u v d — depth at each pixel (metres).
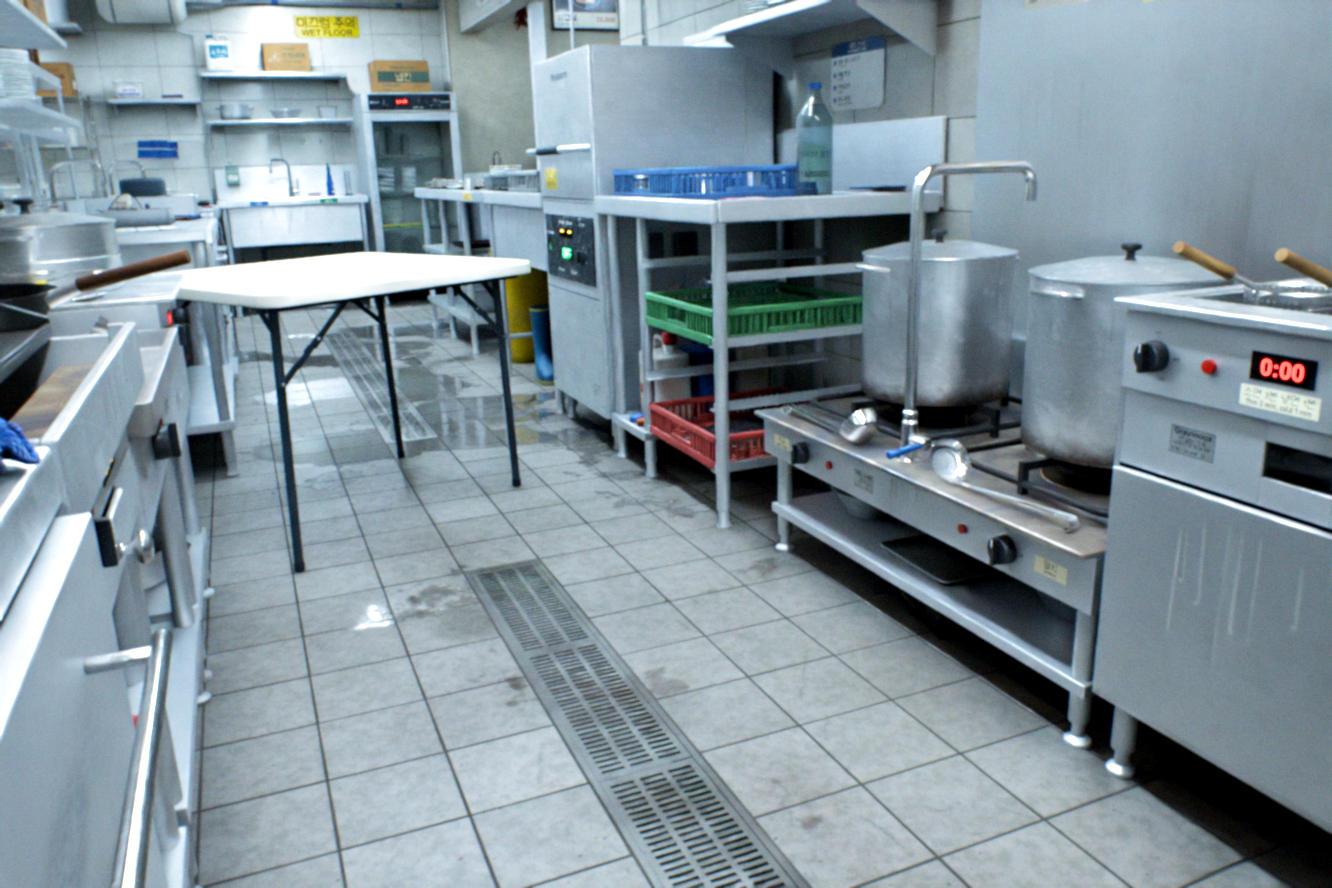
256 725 1.903
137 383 1.117
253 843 1.563
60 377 1.084
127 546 0.954
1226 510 1.361
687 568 2.587
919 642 2.153
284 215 7.548
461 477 3.418
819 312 2.874
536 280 5.263
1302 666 1.286
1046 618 1.954
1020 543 1.776
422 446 3.821
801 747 1.780
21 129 4.455
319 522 3.016
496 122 8.341
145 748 0.460
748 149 3.611
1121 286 1.727
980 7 2.625
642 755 1.774
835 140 3.302
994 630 1.912
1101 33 2.265
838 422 2.458
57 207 3.756
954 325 2.250
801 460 2.426
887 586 2.441
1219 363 1.345
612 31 8.536
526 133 8.461
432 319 7.125
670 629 2.250
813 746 1.782
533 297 5.283
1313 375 1.224
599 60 3.294
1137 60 2.186
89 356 1.164
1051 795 1.622
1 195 5.581
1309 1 1.822
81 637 0.554
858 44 3.134
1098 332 1.766
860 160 3.188
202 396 3.865
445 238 6.110
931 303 2.246
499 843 1.548
